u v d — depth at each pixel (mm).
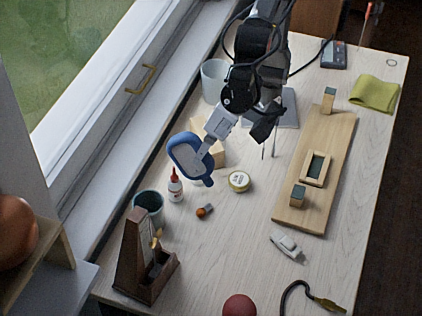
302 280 1167
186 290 1157
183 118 1477
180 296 1149
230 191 1323
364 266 2039
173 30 1575
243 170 1365
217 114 1021
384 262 2051
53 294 845
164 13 1520
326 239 1242
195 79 1688
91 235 1167
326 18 1773
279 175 1357
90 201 1223
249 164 1378
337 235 1249
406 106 2576
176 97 1439
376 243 2102
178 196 1275
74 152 1201
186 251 1217
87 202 1221
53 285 854
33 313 826
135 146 1328
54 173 1159
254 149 1410
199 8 1688
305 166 1336
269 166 1375
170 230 1251
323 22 1787
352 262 1206
